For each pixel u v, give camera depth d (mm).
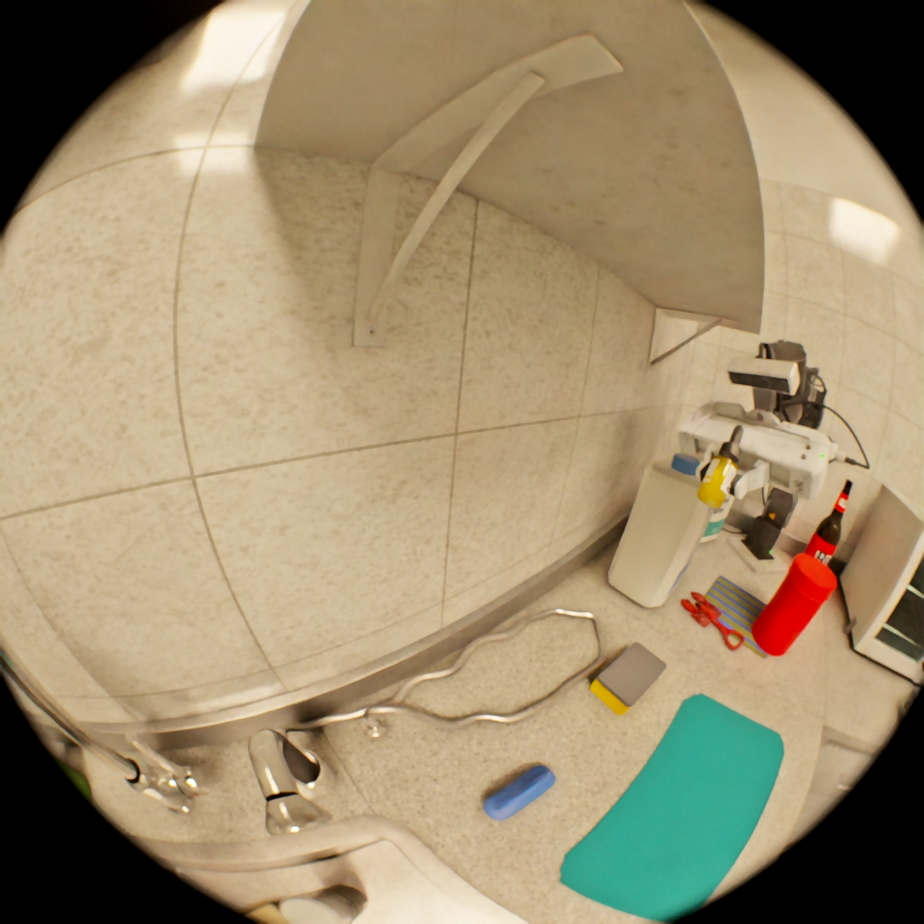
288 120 75
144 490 118
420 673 326
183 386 123
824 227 266
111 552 104
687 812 106
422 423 237
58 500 71
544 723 265
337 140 105
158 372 110
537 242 245
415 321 203
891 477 251
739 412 277
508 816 146
